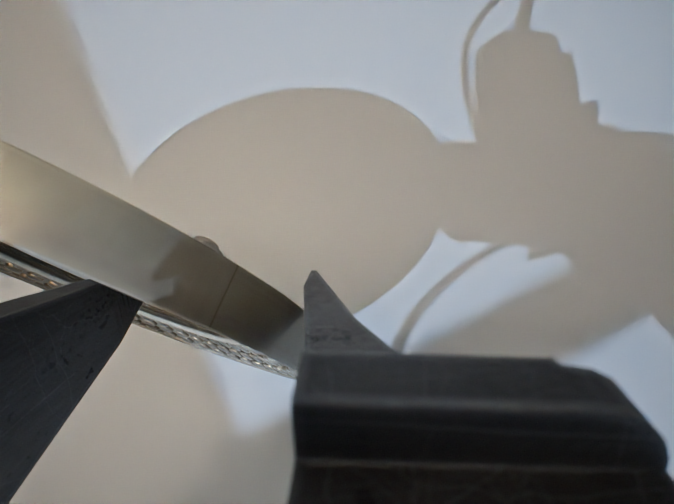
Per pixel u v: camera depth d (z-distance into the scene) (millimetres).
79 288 90
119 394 230
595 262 241
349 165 254
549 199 249
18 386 75
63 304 84
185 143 258
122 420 228
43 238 64
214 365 233
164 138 259
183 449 224
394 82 264
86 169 255
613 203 248
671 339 233
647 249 242
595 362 231
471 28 271
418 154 255
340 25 272
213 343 207
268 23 273
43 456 224
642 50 267
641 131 256
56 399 84
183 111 262
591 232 245
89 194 69
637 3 274
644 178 251
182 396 230
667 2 274
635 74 264
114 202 71
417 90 263
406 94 262
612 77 263
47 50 271
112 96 264
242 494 220
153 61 269
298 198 250
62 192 67
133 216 72
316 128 259
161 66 268
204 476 222
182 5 277
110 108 263
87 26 275
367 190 251
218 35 272
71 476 222
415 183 251
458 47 268
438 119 259
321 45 270
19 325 75
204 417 228
